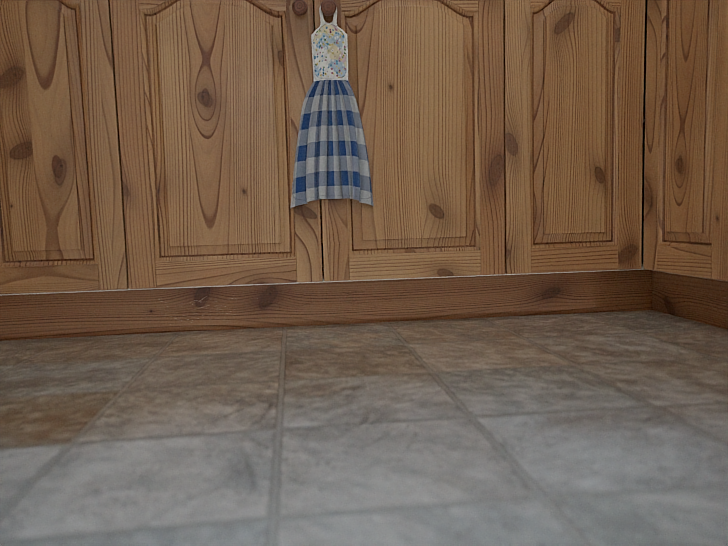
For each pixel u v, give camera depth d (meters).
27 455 0.798
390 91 1.580
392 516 0.606
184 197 1.548
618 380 1.058
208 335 1.568
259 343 1.449
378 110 1.580
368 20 1.561
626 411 0.897
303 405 0.965
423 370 1.157
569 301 1.735
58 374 1.215
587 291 1.738
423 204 1.611
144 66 1.517
